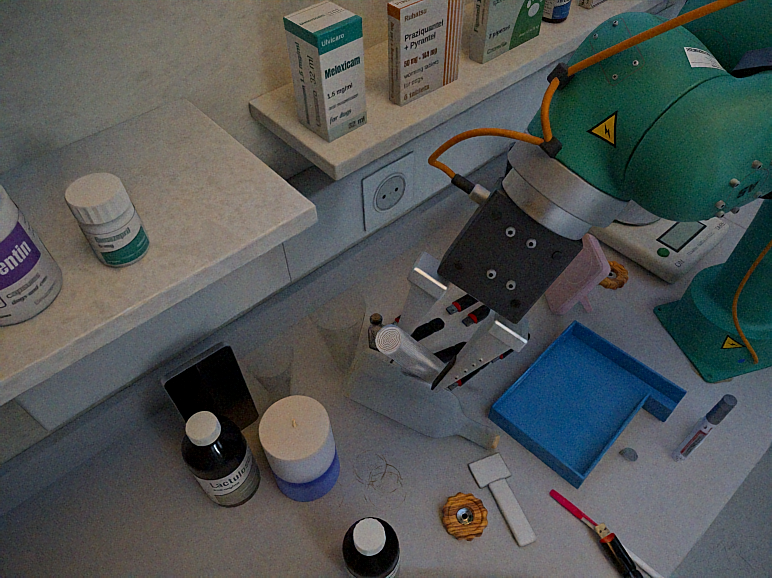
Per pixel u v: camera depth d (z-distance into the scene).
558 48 0.620
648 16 0.297
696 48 0.286
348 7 0.575
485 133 0.331
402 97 0.539
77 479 0.666
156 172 0.440
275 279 0.672
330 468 0.618
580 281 0.762
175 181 0.433
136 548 0.615
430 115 0.538
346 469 0.667
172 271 0.373
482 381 0.740
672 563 0.595
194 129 0.476
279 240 0.408
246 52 0.528
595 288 0.838
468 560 0.601
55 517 0.638
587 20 0.653
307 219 0.415
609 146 0.301
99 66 0.449
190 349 0.709
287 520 0.631
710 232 0.854
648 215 0.865
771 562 1.423
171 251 0.385
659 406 0.686
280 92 0.567
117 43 0.448
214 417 0.553
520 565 0.597
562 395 0.707
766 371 0.742
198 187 0.428
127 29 0.447
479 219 0.362
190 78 0.506
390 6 0.482
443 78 0.561
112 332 0.354
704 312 0.710
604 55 0.292
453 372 0.427
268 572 0.597
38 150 0.455
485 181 0.936
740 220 0.924
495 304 0.384
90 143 0.466
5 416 0.584
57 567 0.604
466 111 0.736
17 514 0.641
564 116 0.314
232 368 0.614
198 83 0.514
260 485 0.657
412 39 0.503
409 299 0.406
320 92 0.475
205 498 0.648
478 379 0.742
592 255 0.752
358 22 0.455
